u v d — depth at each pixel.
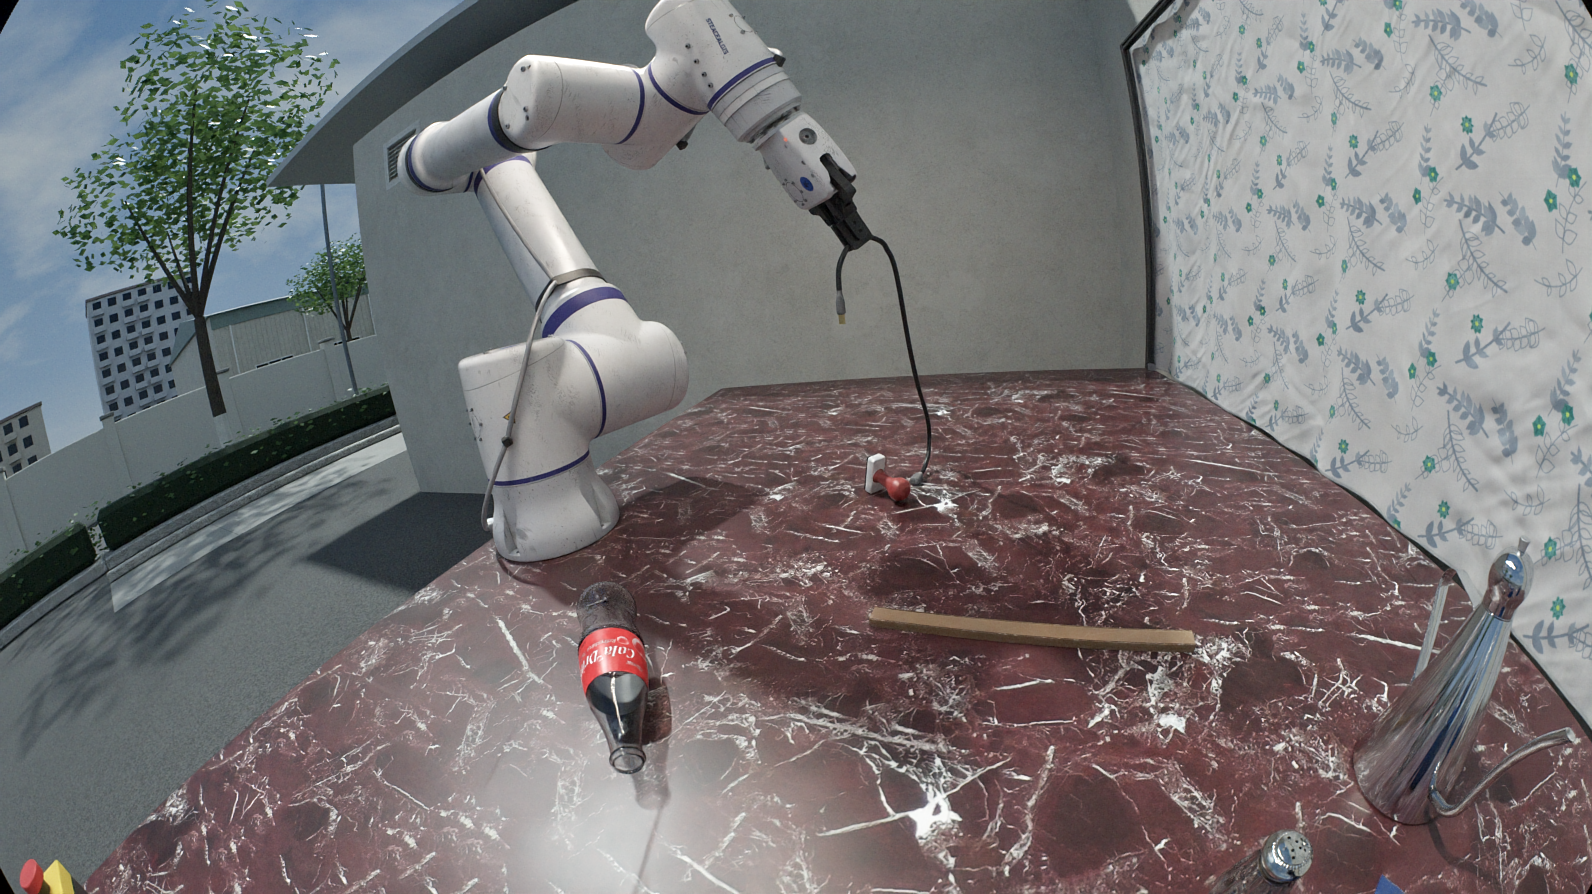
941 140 1.781
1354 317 0.438
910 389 1.296
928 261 1.970
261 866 0.165
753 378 2.334
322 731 0.321
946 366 2.103
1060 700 0.330
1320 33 0.318
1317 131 0.421
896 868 0.233
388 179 2.443
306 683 0.382
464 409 2.876
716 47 0.448
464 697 0.390
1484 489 0.224
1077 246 1.792
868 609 0.480
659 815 0.282
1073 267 1.826
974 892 0.208
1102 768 0.265
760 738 0.344
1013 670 0.371
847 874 0.233
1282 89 0.461
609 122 0.486
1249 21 0.468
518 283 2.465
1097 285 1.823
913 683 0.378
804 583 0.537
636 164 0.603
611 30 1.871
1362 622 0.281
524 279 0.775
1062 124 1.631
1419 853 0.089
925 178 1.853
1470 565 0.237
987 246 1.890
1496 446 0.206
